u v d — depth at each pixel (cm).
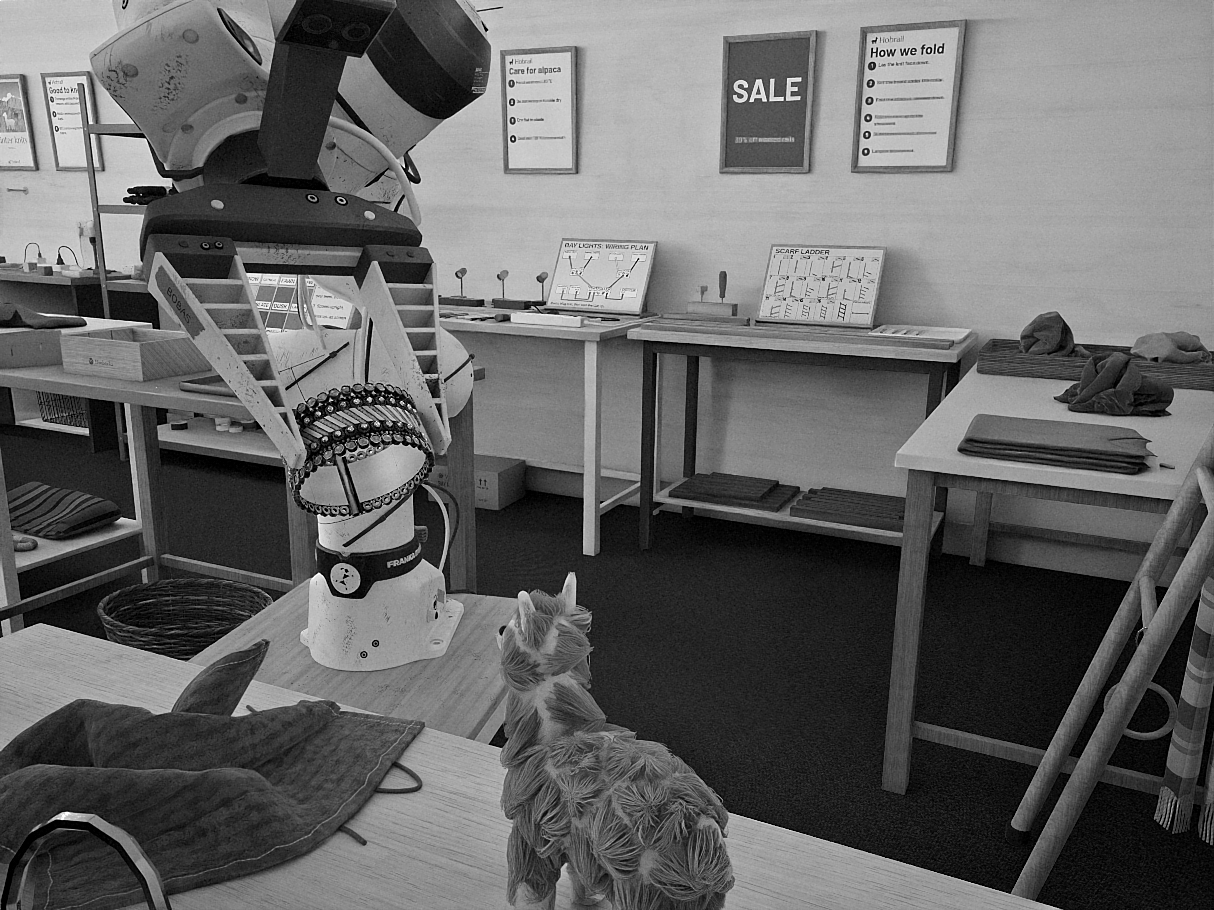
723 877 47.1
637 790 49.1
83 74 534.2
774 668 290.8
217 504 440.9
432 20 59.3
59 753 68.4
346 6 43.9
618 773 50.4
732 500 382.6
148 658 89.1
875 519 357.4
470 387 115.2
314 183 52.1
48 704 81.0
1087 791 170.3
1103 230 346.1
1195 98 327.4
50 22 540.4
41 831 12.9
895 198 372.9
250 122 51.4
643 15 399.8
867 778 235.7
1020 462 204.3
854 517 360.6
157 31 46.5
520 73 425.8
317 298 270.0
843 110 374.4
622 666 290.5
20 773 61.9
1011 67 347.8
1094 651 306.3
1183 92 328.4
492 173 444.2
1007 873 203.4
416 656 119.1
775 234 395.0
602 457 450.3
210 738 66.7
